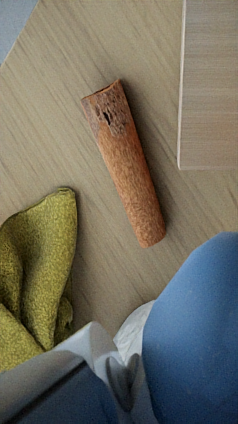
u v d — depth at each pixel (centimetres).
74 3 28.4
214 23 21.0
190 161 23.1
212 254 6.9
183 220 29.5
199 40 21.2
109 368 7.6
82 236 33.6
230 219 28.1
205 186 28.2
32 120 32.5
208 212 28.6
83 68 29.5
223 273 6.7
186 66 21.6
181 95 22.1
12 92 32.5
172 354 7.1
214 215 28.5
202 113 22.3
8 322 32.2
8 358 32.8
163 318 7.4
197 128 22.6
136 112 28.7
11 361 32.8
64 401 5.7
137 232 29.1
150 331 7.7
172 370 7.1
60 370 6.3
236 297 6.5
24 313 33.3
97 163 31.1
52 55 30.2
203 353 6.6
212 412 7.0
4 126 33.8
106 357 7.8
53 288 32.1
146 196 28.4
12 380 5.5
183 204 29.2
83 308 35.6
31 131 32.8
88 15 28.2
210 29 21.1
